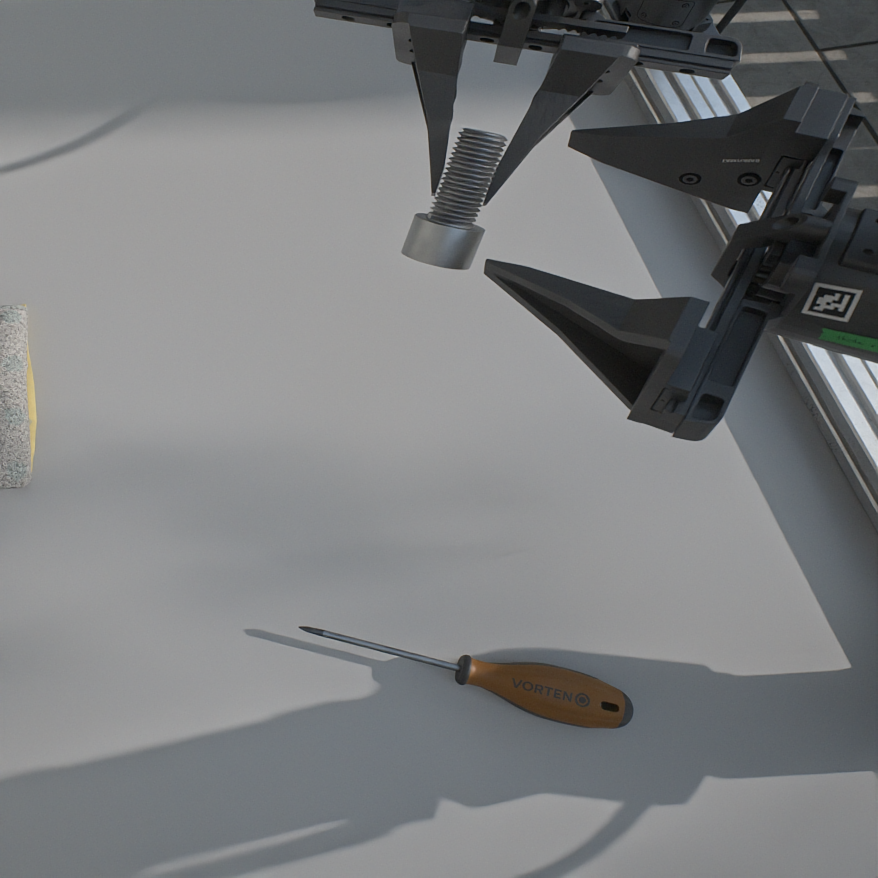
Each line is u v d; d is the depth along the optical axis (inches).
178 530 21.71
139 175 26.14
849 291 11.33
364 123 26.91
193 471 22.33
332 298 24.39
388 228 25.33
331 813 19.11
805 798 19.20
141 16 28.76
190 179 26.07
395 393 23.20
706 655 20.44
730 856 18.74
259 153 26.45
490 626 20.73
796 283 11.27
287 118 27.00
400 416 22.93
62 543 21.58
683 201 25.68
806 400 22.90
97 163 26.32
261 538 21.62
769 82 67.97
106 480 22.24
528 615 20.83
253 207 25.65
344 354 23.68
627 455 22.47
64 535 21.66
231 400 23.14
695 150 13.76
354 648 20.53
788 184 13.16
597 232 25.25
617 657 20.43
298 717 19.92
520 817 19.07
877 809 19.10
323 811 19.13
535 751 19.61
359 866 18.69
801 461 22.38
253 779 19.40
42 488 22.16
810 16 70.79
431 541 21.57
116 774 19.45
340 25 28.57
